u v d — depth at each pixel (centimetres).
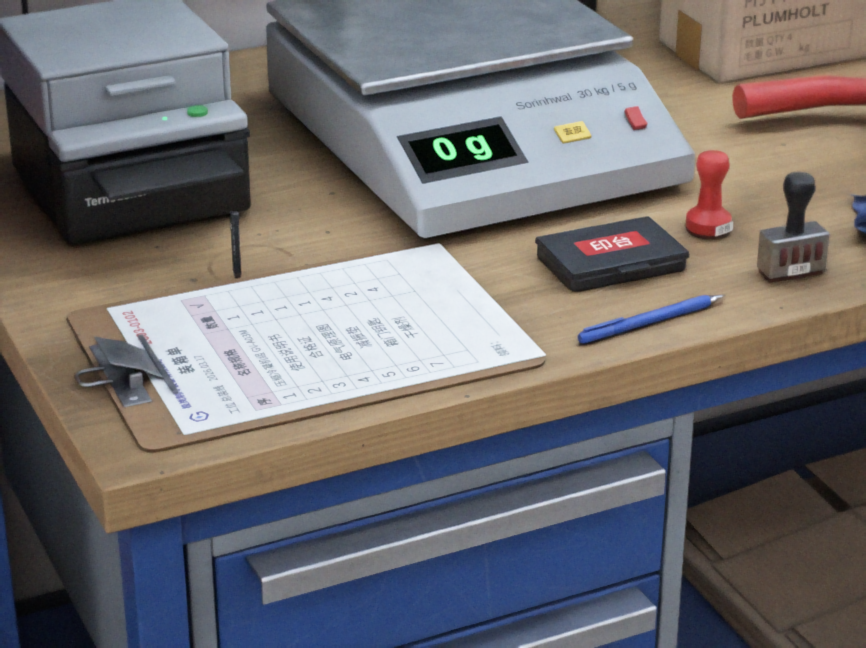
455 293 171.4
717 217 180.7
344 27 195.3
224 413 154.8
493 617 173.8
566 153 184.5
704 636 234.6
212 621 160.8
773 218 184.8
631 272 173.6
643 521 176.4
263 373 160.0
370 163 184.9
